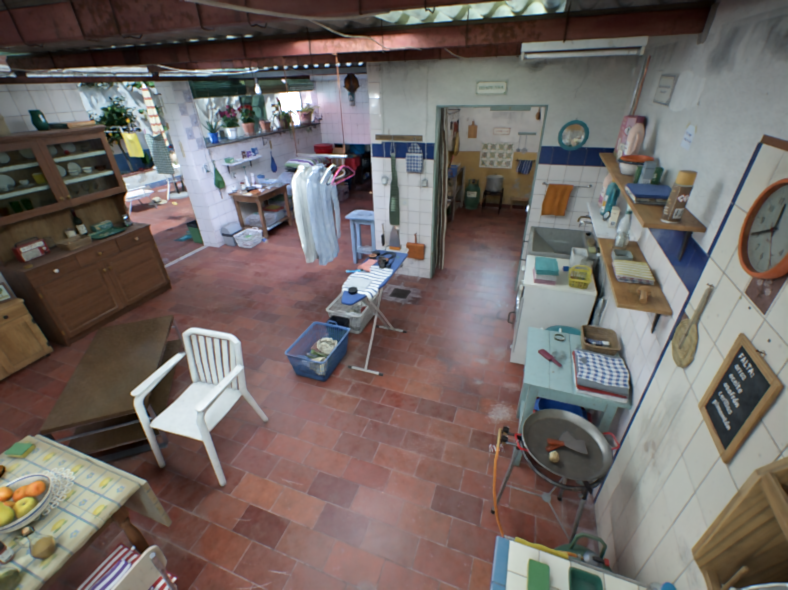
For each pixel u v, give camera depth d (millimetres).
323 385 3218
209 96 5408
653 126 2369
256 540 2142
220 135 11569
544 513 2231
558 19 1956
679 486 1336
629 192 1836
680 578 1233
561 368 2168
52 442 1905
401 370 3357
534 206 3974
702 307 1371
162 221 7220
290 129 7211
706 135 1596
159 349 3000
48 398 3170
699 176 1596
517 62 3401
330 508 2291
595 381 1963
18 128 3465
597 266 3320
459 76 3618
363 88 7491
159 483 2465
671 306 1656
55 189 3561
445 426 2806
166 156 5621
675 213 1485
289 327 3991
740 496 661
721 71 1558
